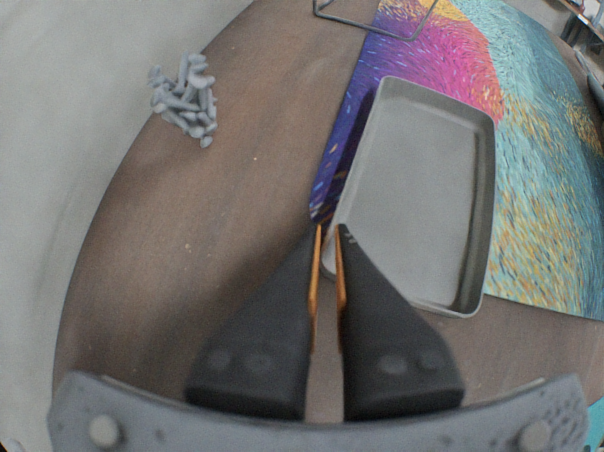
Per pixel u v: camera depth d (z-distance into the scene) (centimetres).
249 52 18.6
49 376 10.4
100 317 12.1
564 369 9.3
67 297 12.5
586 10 46.5
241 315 5.6
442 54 17.7
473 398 9.9
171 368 11.3
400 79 14.4
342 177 14.0
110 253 13.4
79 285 12.8
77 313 12.2
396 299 5.9
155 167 15.2
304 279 7.3
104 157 14.5
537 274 11.6
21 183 8.3
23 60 5.5
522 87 16.7
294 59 17.9
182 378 11.1
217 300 12.5
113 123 14.3
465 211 13.0
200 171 14.9
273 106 16.3
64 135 10.6
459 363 10.7
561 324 10.5
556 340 10.2
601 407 6.1
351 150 14.6
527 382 9.7
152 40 14.2
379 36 18.4
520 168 13.9
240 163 15.0
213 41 19.6
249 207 14.0
